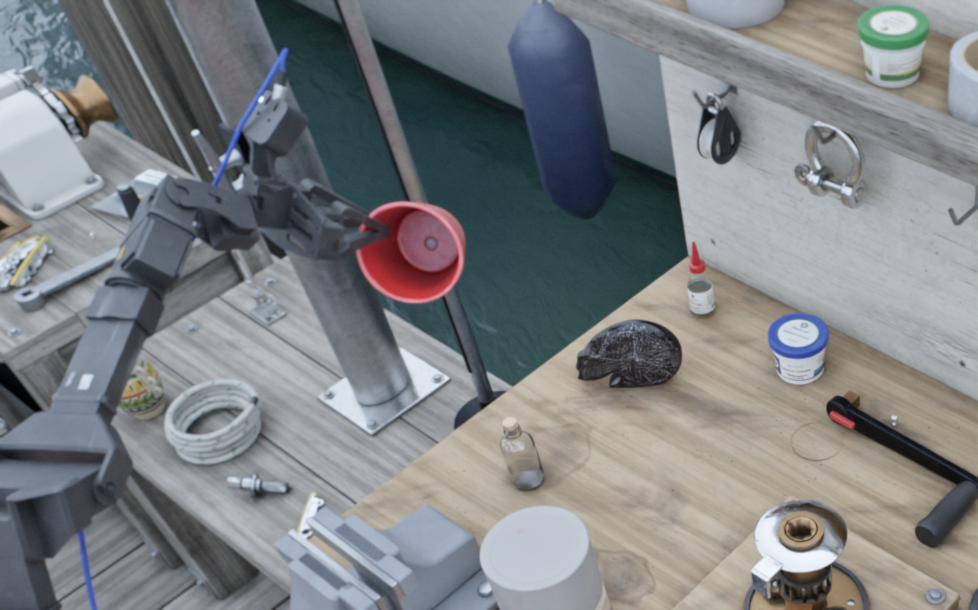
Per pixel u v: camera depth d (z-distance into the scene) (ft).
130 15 9.468
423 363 6.663
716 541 4.367
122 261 3.281
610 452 4.665
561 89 9.238
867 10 3.855
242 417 6.158
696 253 4.944
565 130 9.500
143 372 6.202
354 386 6.341
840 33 3.762
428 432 6.349
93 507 3.006
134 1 9.434
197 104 10.235
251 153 3.586
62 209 7.310
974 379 4.744
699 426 4.750
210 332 6.897
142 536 7.957
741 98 4.540
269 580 7.986
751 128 4.615
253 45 4.931
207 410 6.409
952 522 4.322
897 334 4.868
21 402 8.094
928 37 3.738
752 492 4.520
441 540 4.080
